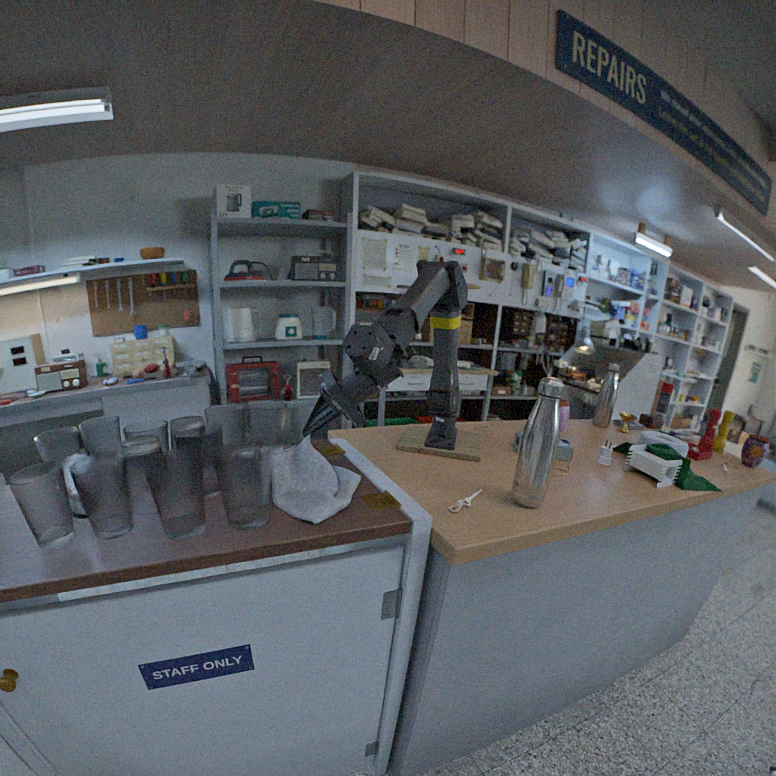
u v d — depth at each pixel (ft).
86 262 6.040
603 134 4.292
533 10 2.719
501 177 7.165
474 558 2.149
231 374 7.754
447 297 2.609
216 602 2.048
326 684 2.694
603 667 4.151
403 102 4.412
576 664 3.740
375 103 4.495
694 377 14.489
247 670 2.372
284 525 2.093
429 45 2.990
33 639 1.767
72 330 7.105
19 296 6.330
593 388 9.479
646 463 3.016
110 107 3.748
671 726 3.935
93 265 6.086
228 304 8.021
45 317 6.753
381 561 2.290
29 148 4.497
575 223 8.578
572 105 3.729
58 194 5.635
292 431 10.074
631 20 2.895
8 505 2.261
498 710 3.562
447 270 2.397
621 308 10.644
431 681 2.823
